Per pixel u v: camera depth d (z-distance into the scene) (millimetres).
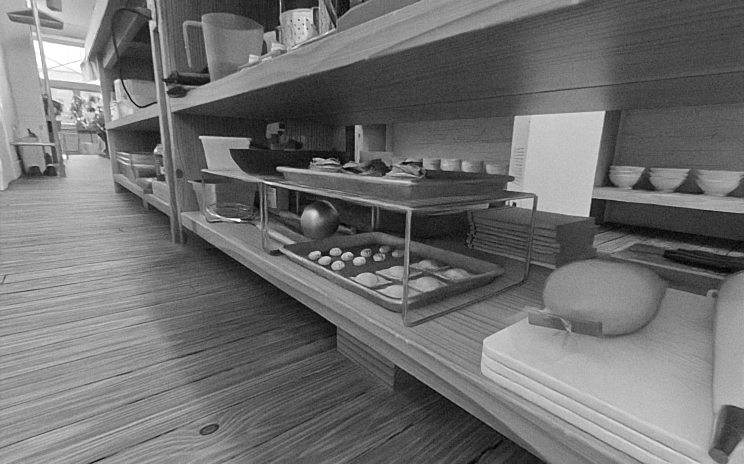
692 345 343
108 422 443
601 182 1766
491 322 448
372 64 406
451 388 358
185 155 1110
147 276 938
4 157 2866
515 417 307
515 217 740
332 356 597
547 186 1456
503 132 2312
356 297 513
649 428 240
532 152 1435
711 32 275
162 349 604
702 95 544
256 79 601
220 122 1154
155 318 712
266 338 648
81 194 2408
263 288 879
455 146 2604
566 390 280
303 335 662
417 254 718
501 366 322
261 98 708
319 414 466
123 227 1484
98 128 8500
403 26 345
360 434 435
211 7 1078
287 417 459
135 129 2307
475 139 2473
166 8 1011
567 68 400
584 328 300
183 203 1132
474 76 454
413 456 405
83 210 1836
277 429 439
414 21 334
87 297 801
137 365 559
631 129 1796
